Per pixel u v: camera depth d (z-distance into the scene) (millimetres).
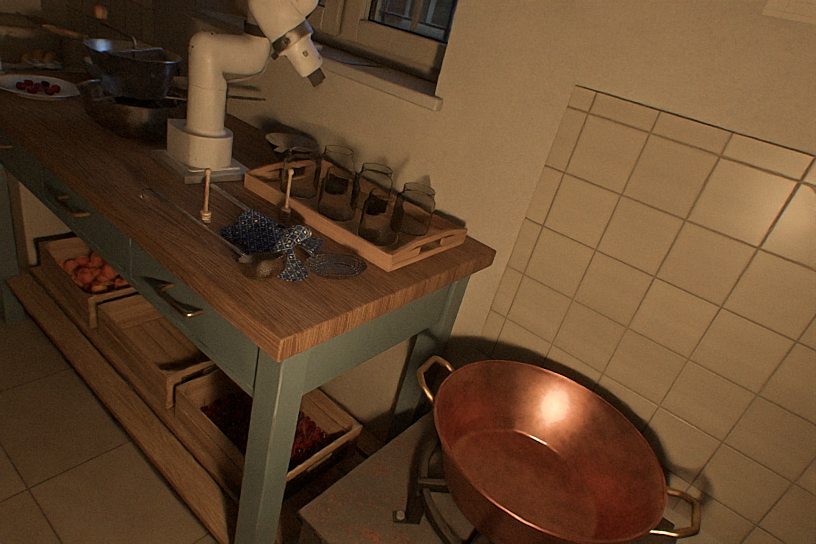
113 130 1234
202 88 1100
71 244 1857
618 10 931
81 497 1350
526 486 926
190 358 1618
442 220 1197
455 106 1180
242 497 1000
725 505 1012
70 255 1873
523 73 1065
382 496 970
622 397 1089
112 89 1207
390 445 1085
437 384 1416
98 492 1373
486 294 1248
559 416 1020
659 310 1001
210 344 944
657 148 937
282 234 965
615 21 939
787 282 865
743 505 991
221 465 1292
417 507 910
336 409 1425
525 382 1030
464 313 1302
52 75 1612
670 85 909
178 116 1286
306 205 1149
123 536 1289
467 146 1185
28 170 1327
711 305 943
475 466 940
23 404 1559
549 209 1090
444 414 914
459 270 1083
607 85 972
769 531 974
